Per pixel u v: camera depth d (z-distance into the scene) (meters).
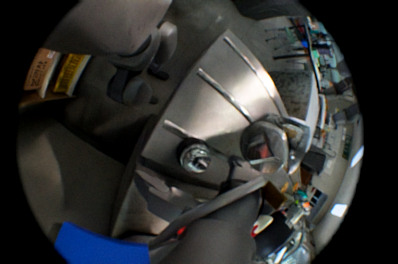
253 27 0.872
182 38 0.785
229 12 0.726
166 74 0.858
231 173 0.100
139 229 0.177
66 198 0.246
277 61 1.169
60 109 0.578
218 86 0.182
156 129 0.178
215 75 0.177
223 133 0.219
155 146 0.187
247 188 0.062
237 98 0.204
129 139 0.960
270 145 0.165
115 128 0.887
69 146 0.520
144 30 0.089
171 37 0.259
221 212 0.059
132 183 0.138
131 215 0.157
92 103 0.736
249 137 0.201
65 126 0.595
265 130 0.164
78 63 0.441
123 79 0.231
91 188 0.449
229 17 0.763
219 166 0.244
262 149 0.183
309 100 0.349
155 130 0.178
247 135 0.203
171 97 0.172
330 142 1.829
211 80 0.175
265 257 0.232
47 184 0.171
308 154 2.224
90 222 0.267
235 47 0.164
